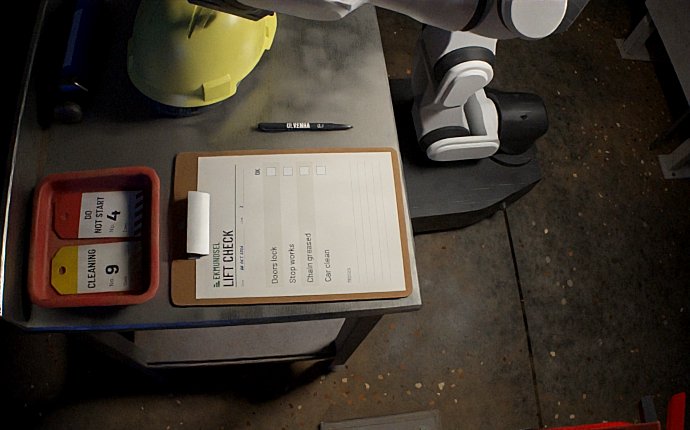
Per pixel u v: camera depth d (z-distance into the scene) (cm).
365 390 157.7
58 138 82.3
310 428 152.3
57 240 76.4
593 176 190.9
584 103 202.0
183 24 73.6
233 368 155.9
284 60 91.3
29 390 145.5
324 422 152.3
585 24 217.7
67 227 77.0
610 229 184.2
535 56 207.2
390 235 82.0
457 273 172.9
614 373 166.2
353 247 80.8
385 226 82.4
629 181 192.2
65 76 80.8
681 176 195.4
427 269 172.3
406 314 166.8
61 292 73.6
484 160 168.3
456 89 123.3
